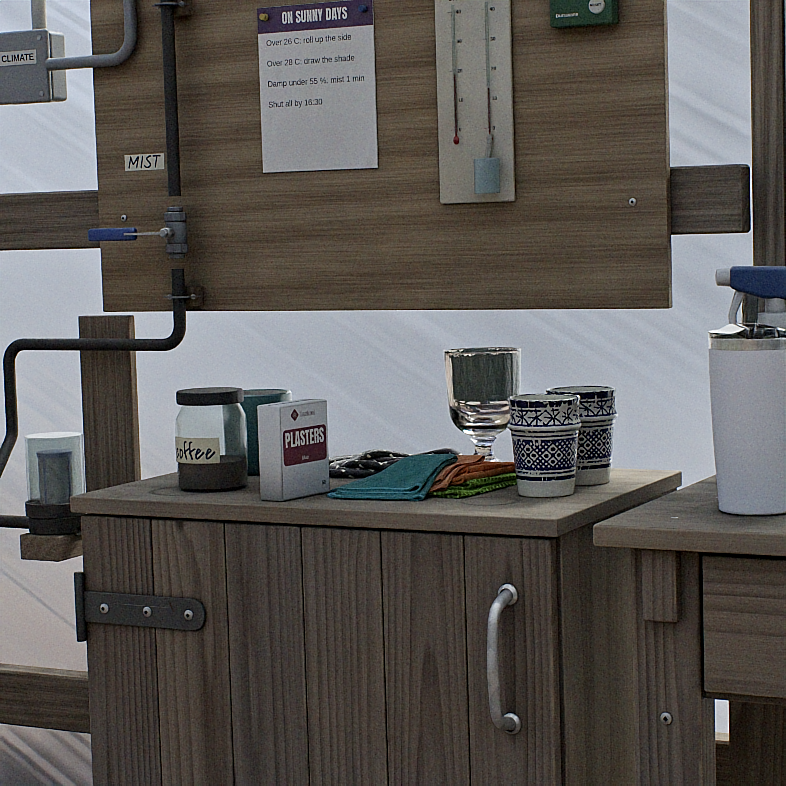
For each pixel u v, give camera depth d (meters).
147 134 2.507
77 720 2.665
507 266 2.296
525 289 2.289
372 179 2.366
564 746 1.935
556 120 2.252
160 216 2.510
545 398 2.085
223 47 2.444
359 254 2.384
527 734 1.930
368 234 2.376
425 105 2.325
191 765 2.116
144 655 2.131
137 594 2.128
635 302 2.229
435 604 1.963
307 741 2.048
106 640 2.152
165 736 2.128
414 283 2.354
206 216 2.478
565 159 2.251
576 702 1.957
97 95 2.536
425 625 1.970
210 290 2.486
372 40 2.347
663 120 2.194
